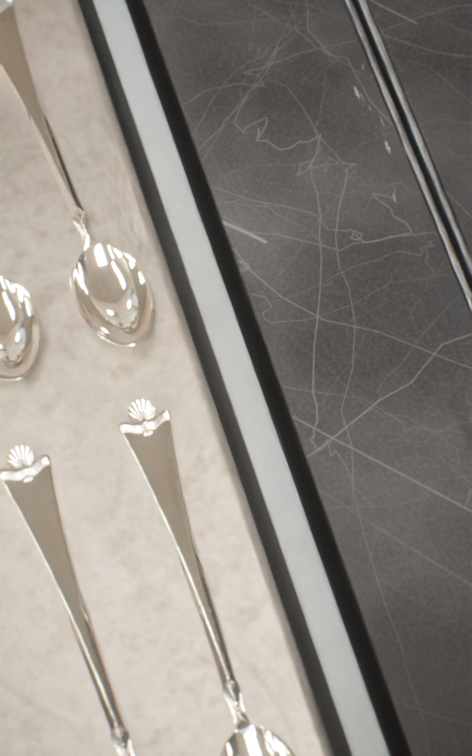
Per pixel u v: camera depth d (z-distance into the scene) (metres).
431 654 0.475
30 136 0.537
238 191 0.529
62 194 0.524
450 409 0.502
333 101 0.540
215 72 0.544
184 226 0.526
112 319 0.510
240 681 0.473
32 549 0.488
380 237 0.522
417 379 0.505
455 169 0.531
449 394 0.503
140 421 0.499
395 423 0.500
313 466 0.496
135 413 0.501
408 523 0.489
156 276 0.518
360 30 0.549
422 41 0.548
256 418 0.502
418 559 0.485
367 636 0.480
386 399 0.503
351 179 0.530
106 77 0.594
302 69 0.544
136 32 0.599
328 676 0.475
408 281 0.517
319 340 0.510
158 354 0.509
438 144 0.534
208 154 0.534
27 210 0.527
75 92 0.542
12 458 0.496
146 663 0.475
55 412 0.503
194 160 0.546
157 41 0.549
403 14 0.551
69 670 0.475
